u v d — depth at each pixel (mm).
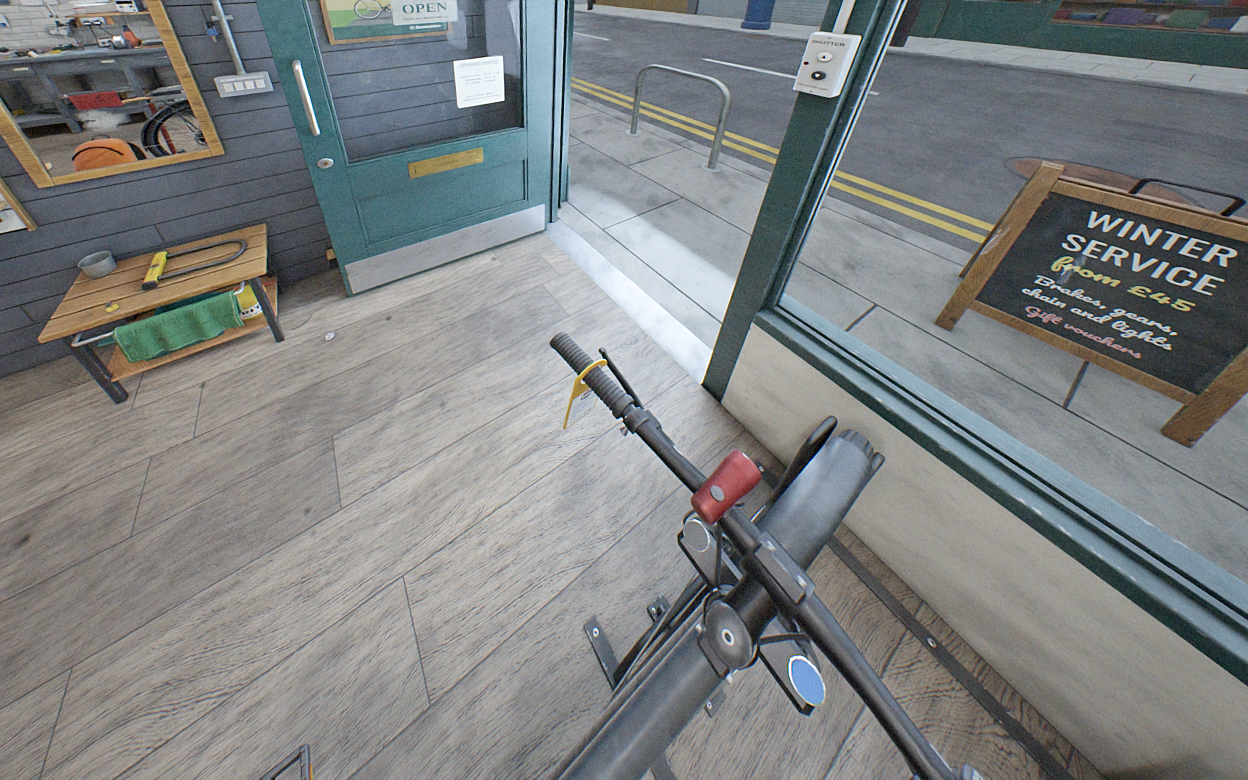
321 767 663
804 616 340
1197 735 551
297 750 486
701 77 2491
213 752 677
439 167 1551
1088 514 626
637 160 2733
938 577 791
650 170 2596
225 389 1268
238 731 696
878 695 303
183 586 861
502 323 1490
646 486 1016
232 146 1380
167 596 848
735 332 1098
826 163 819
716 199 2262
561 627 800
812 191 857
